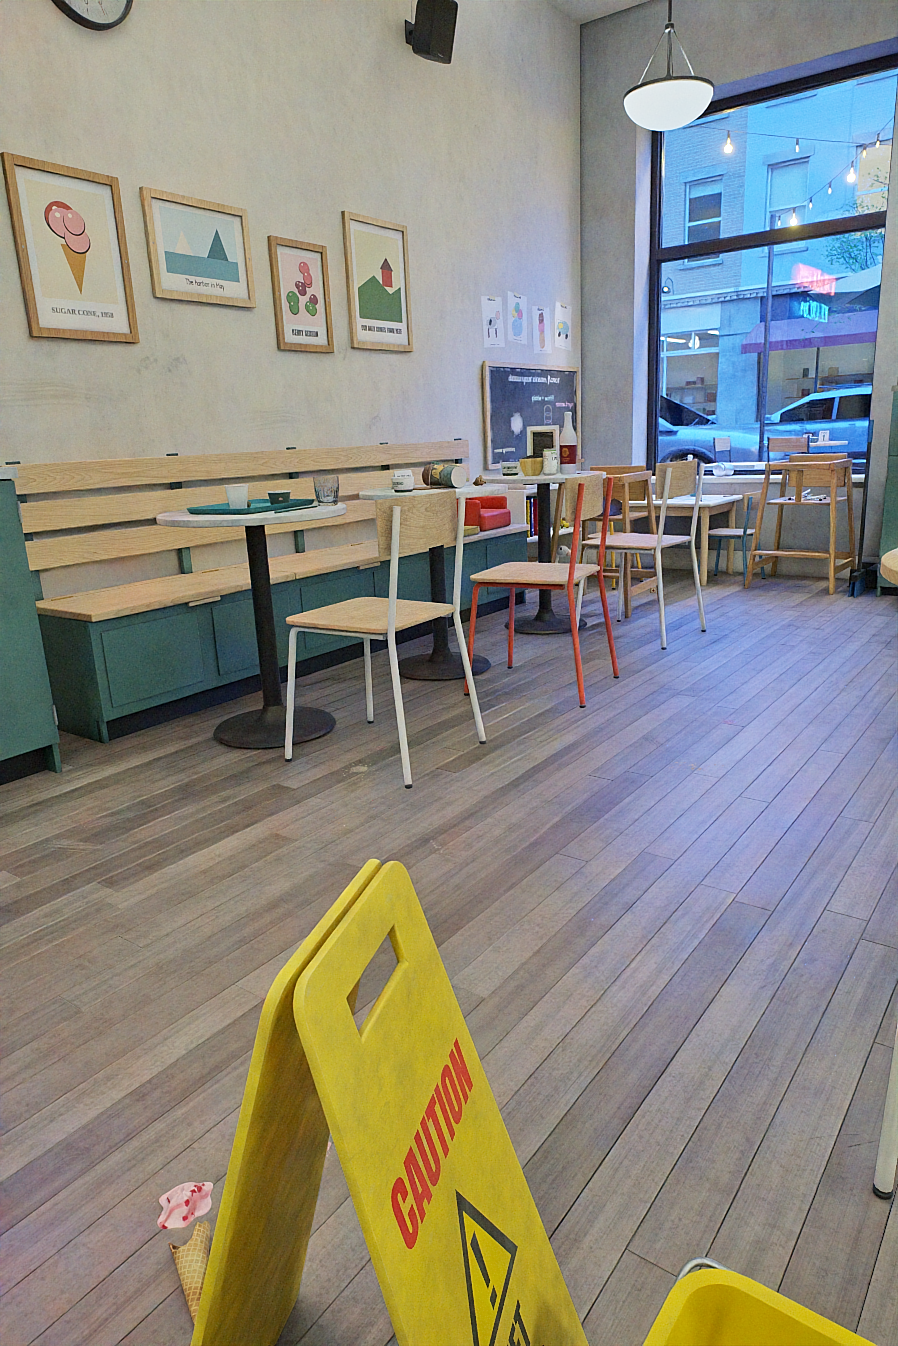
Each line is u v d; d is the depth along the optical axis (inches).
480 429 204.30
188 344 138.15
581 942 66.65
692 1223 42.92
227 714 126.35
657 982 61.48
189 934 70.07
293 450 155.07
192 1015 60.14
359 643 155.05
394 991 27.31
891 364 194.82
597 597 200.99
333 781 99.99
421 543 96.13
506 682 136.29
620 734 111.18
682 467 150.25
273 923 71.13
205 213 137.17
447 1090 29.11
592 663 145.10
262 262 147.80
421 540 96.06
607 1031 56.73
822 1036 55.45
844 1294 39.17
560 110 214.79
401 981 27.88
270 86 144.73
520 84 200.27
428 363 186.14
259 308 148.47
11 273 115.25
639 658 146.92
